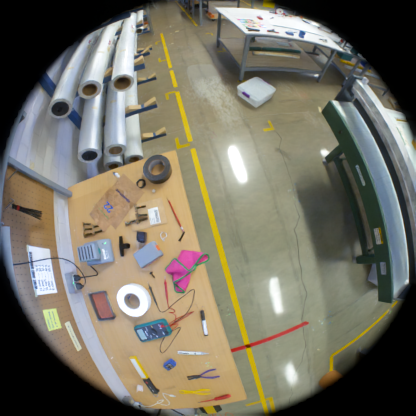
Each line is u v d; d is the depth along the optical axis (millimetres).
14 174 443
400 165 725
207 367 722
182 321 782
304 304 1617
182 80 2196
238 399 658
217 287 1664
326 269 1694
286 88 2207
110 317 758
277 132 2020
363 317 1535
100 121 1069
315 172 1922
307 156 1963
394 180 818
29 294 398
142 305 746
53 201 731
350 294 1620
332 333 1518
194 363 727
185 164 1913
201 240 1756
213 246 1745
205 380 699
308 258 1722
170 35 2565
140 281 820
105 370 616
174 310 774
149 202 898
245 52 1678
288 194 1861
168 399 650
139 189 907
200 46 2429
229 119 2043
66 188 905
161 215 885
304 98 2178
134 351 730
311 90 2234
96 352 648
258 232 1776
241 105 2097
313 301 1622
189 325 778
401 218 880
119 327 760
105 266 829
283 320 1585
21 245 441
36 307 406
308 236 1770
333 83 2336
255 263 1714
